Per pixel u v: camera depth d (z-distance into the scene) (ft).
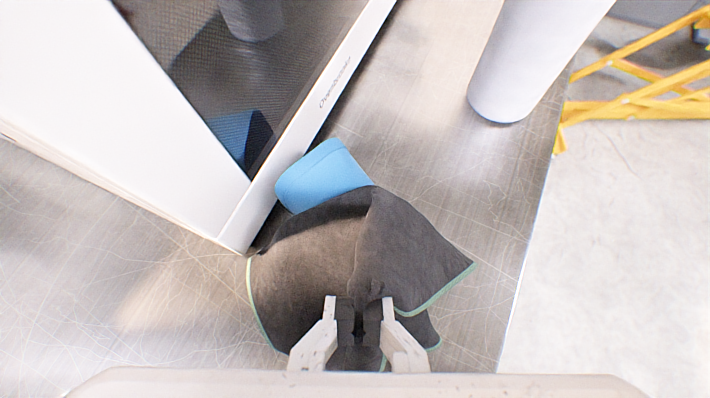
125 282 0.795
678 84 3.928
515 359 3.317
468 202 0.847
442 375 0.341
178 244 0.830
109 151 0.343
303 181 0.665
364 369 0.550
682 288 3.528
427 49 1.072
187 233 0.841
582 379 0.334
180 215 0.492
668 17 4.913
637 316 3.433
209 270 0.799
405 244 0.584
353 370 0.558
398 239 0.579
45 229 0.861
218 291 0.778
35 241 0.848
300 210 0.680
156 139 0.394
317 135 0.949
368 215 0.557
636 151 4.242
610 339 3.355
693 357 3.253
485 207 0.839
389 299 0.483
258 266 0.769
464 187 0.864
